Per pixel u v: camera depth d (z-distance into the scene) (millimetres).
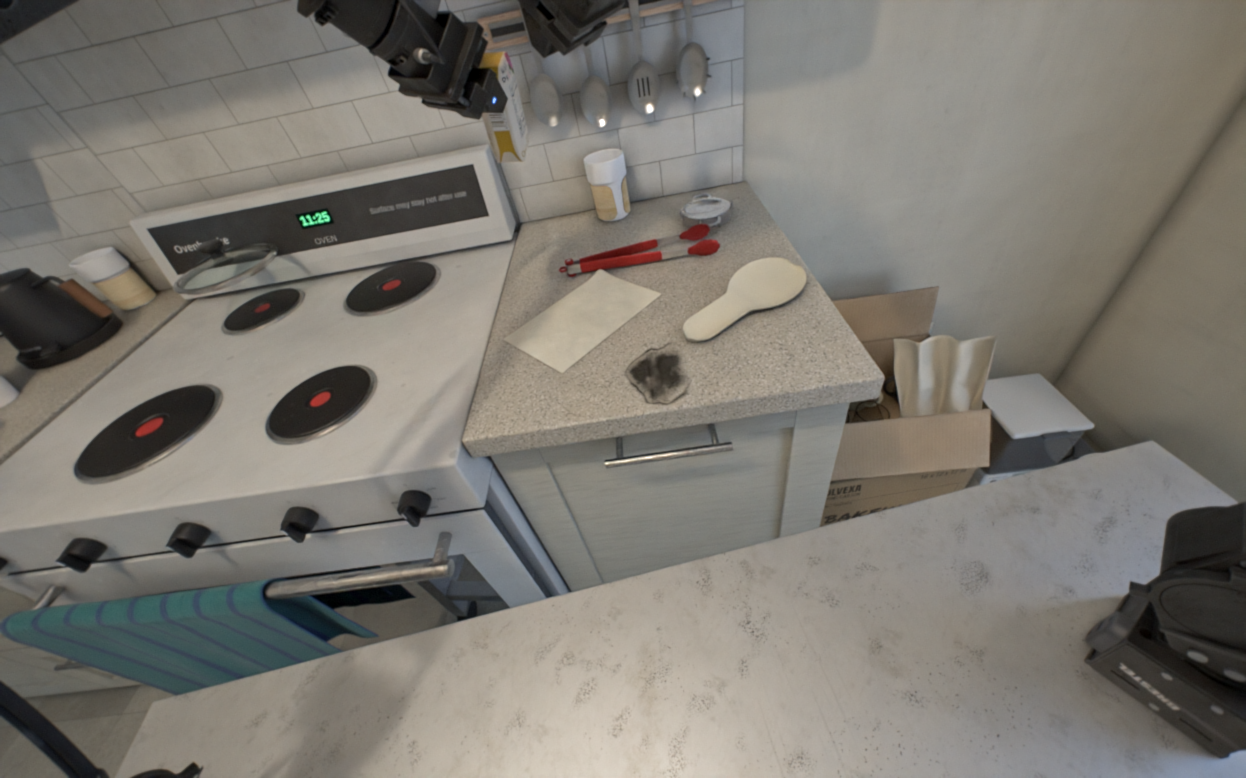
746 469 705
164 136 876
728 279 723
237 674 804
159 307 1022
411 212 922
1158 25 843
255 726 507
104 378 841
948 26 829
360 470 563
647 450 661
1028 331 1331
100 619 624
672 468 694
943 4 807
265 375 757
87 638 669
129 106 840
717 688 461
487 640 532
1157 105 936
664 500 753
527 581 754
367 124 879
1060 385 1468
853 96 897
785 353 578
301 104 852
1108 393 1315
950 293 1226
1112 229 1121
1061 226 1109
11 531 593
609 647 505
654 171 965
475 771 445
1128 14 830
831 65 860
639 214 957
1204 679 358
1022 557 502
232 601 610
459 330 758
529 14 405
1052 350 1387
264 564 672
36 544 617
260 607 611
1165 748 380
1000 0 807
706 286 719
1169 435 1173
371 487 568
